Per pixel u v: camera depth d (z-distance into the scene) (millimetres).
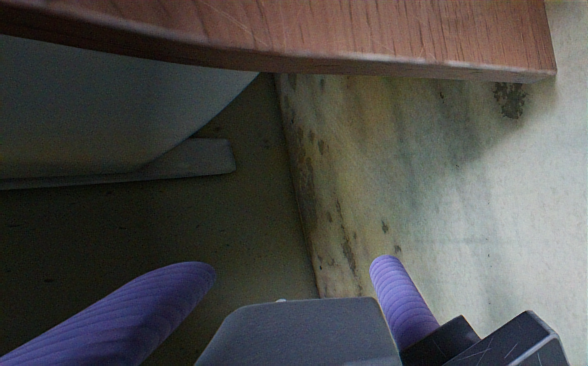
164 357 631
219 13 124
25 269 590
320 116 630
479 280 422
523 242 371
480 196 402
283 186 743
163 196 637
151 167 607
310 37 141
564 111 319
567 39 307
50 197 599
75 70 242
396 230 521
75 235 603
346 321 91
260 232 706
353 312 95
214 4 123
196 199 655
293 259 739
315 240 725
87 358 119
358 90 534
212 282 167
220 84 266
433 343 131
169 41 118
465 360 114
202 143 639
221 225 670
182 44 120
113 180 593
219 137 684
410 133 467
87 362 118
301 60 143
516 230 375
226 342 79
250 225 696
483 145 388
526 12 236
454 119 411
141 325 131
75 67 239
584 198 318
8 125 343
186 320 641
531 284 372
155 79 252
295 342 79
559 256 344
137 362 125
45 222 596
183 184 649
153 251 627
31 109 308
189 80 255
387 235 539
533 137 344
